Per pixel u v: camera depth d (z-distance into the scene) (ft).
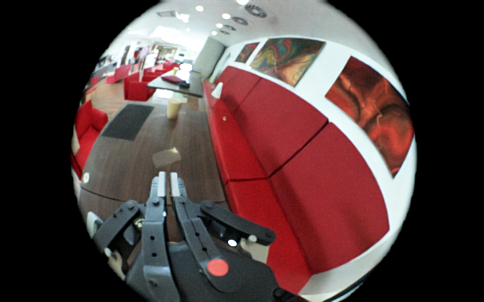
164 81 2.658
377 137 1.196
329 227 1.860
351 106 1.842
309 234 2.220
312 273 1.494
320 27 1.191
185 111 2.034
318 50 2.264
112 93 3.493
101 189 0.320
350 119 2.031
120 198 0.489
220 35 7.900
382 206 0.738
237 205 2.486
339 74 1.913
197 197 1.059
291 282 1.231
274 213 2.816
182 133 1.571
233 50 10.435
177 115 1.713
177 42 17.530
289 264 1.696
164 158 1.118
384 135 0.959
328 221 1.947
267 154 3.996
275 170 3.670
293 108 3.423
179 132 1.548
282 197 3.223
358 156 1.687
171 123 1.572
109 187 0.428
